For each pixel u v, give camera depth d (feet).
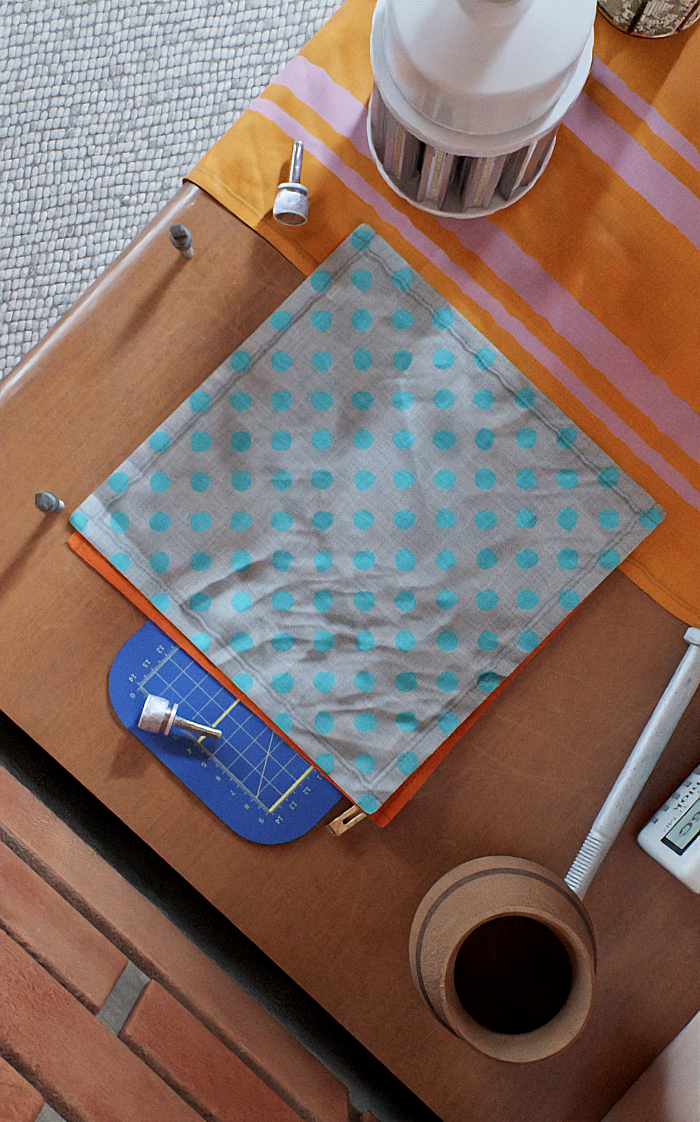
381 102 1.831
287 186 1.980
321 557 1.997
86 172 4.593
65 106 4.601
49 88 4.604
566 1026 1.724
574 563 2.004
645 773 1.958
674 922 1.991
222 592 1.995
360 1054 2.241
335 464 2.002
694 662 1.958
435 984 1.791
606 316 2.023
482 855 1.995
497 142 1.714
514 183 1.927
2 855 1.679
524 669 2.006
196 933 2.097
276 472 2.005
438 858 1.995
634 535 2.003
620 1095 1.982
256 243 2.031
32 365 2.030
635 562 2.009
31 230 4.585
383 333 2.015
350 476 2.001
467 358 2.013
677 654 2.006
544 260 2.027
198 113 4.600
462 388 2.012
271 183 2.032
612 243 2.028
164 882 2.197
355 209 2.030
